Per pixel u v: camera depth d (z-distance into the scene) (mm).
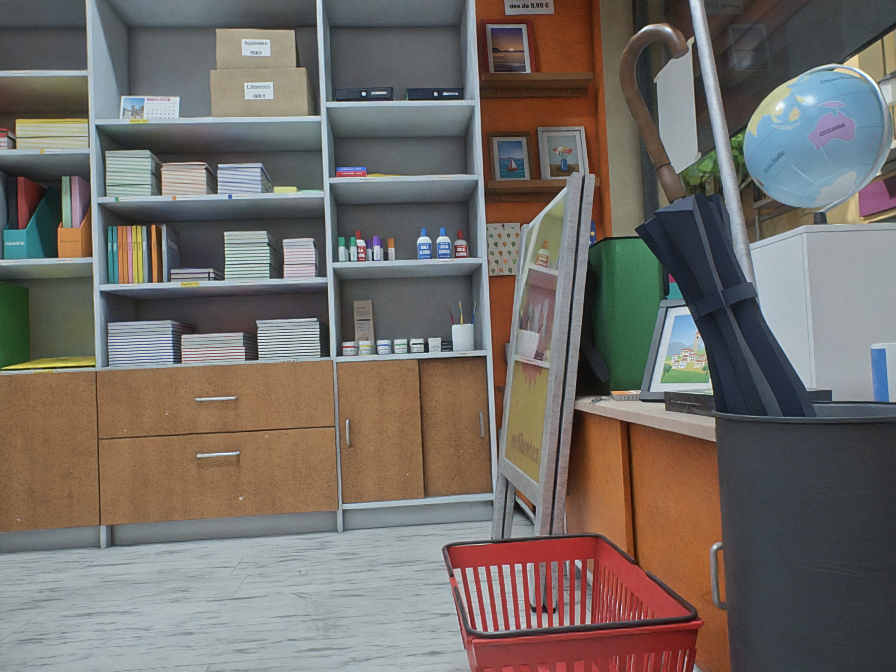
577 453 1597
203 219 2622
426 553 2020
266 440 2294
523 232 2103
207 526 2324
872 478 631
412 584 1741
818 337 1109
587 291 1690
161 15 2584
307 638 1422
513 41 2793
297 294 2676
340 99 2426
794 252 1148
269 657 1336
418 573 1830
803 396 752
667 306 1415
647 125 823
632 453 1284
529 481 1648
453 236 2740
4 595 1806
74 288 2604
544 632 850
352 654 1332
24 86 2375
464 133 2720
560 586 1275
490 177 2787
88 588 1833
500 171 2753
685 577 1070
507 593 1640
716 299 759
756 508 691
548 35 2833
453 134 2726
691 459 1030
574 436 1617
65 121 2310
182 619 1567
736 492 718
